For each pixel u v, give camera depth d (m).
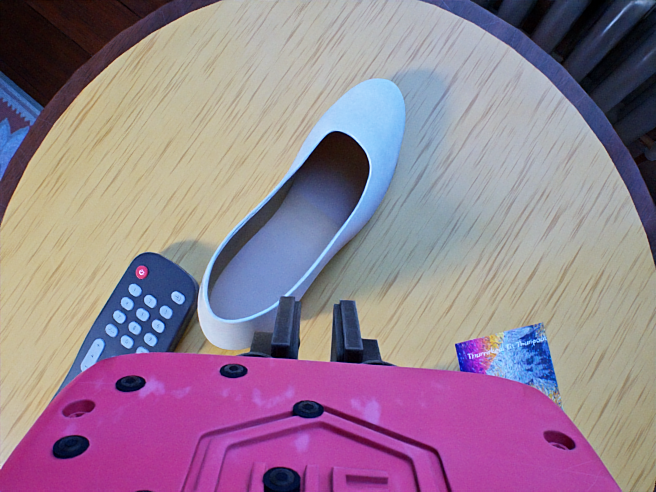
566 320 0.480
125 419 0.094
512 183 0.500
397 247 0.494
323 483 0.082
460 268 0.490
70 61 1.172
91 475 0.080
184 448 0.087
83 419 0.094
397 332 0.483
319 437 0.093
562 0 0.754
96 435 0.089
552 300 0.483
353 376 0.112
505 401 0.107
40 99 1.162
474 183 0.501
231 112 0.516
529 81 0.514
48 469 0.082
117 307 0.466
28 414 0.480
